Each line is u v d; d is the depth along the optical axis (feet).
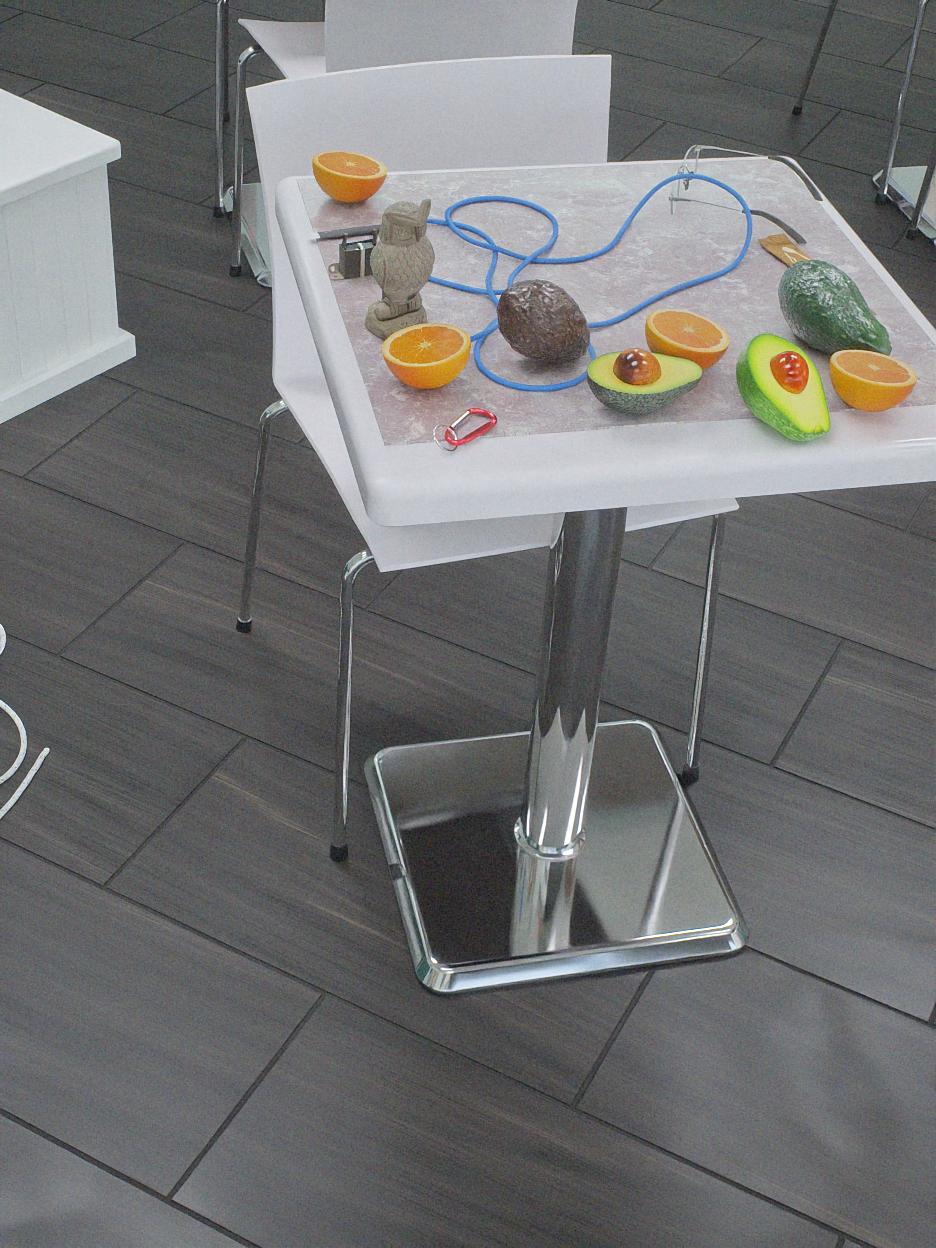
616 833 7.062
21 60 12.922
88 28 13.478
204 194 11.403
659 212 5.935
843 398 4.976
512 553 8.611
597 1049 6.350
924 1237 5.830
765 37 14.140
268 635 8.026
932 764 7.618
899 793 7.466
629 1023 6.449
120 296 10.321
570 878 6.860
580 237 5.759
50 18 13.597
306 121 6.535
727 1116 6.159
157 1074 6.157
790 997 6.584
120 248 10.774
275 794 7.249
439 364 4.839
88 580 8.258
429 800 7.144
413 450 4.756
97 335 9.593
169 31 13.508
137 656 7.861
